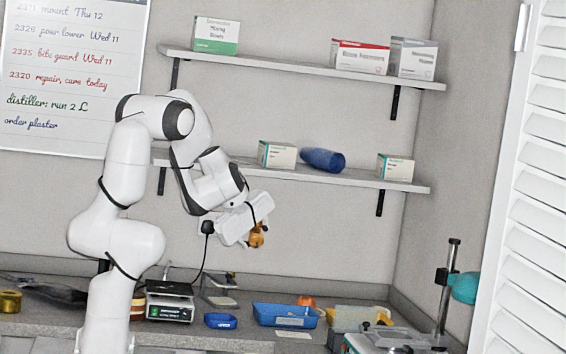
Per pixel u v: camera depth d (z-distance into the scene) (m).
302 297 3.804
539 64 1.662
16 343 3.868
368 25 3.951
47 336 3.277
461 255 3.541
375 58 3.752
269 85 3.910
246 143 3.927
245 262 3.997
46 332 3.274
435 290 3.719
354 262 4.085
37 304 3.466
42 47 3.713
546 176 1.757
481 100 3.509
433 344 3.184
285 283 4.030
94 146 3.804
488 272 1.748
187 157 3.118
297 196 3.998
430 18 3.995
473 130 3.547
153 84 3.824
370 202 4.060
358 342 3.182
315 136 3.976
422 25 3.993
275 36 3.887
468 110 3.601
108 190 2.866
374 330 3.179
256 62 3.604
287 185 3.983
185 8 3.805
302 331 3.577
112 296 2.886
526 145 1.688
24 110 3.734
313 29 3.911
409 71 3.779
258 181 3.959
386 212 4.080
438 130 3.835
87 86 3.766
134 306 3.426
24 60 3.707
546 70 1.632
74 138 3.785
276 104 3.927
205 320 3.506
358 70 3.748
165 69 3.824
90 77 3.763
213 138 3.899
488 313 1.733
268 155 3.730
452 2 3.823
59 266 3.846
